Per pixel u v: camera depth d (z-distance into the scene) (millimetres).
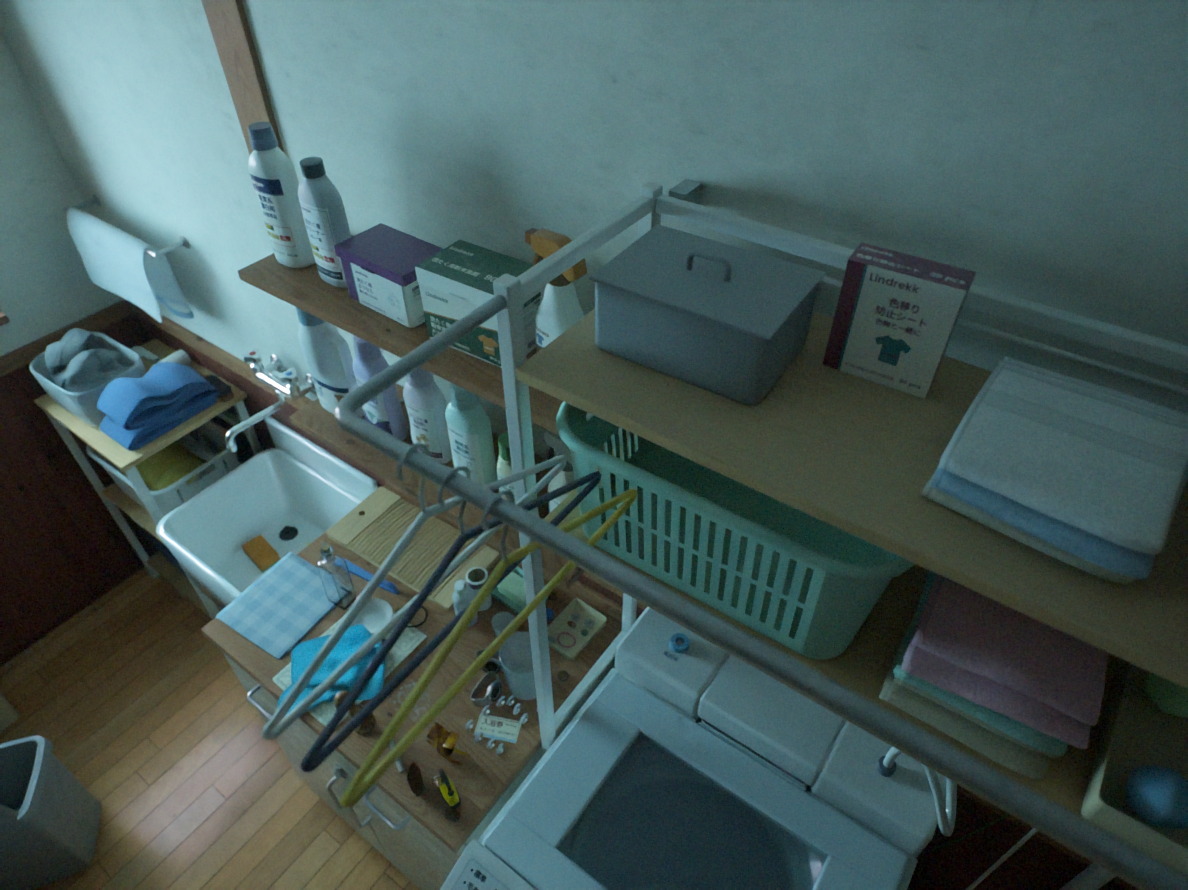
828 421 751
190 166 1705
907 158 783
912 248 833
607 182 1032
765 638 880
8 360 2189
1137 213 692
